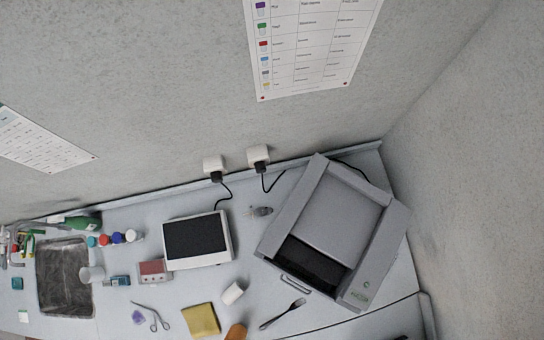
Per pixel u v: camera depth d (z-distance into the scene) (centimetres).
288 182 84.8
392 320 65.8
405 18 28.2
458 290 49.2
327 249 58.7
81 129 35.0
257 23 26.1
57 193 58.7
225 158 68.5
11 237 48.9
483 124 36.7
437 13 27.0
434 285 61.3
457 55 38.4
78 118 31.9
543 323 20.9
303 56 34.1
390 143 79.1
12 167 36.0
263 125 54.3
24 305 65.3
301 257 61.0
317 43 31.7
